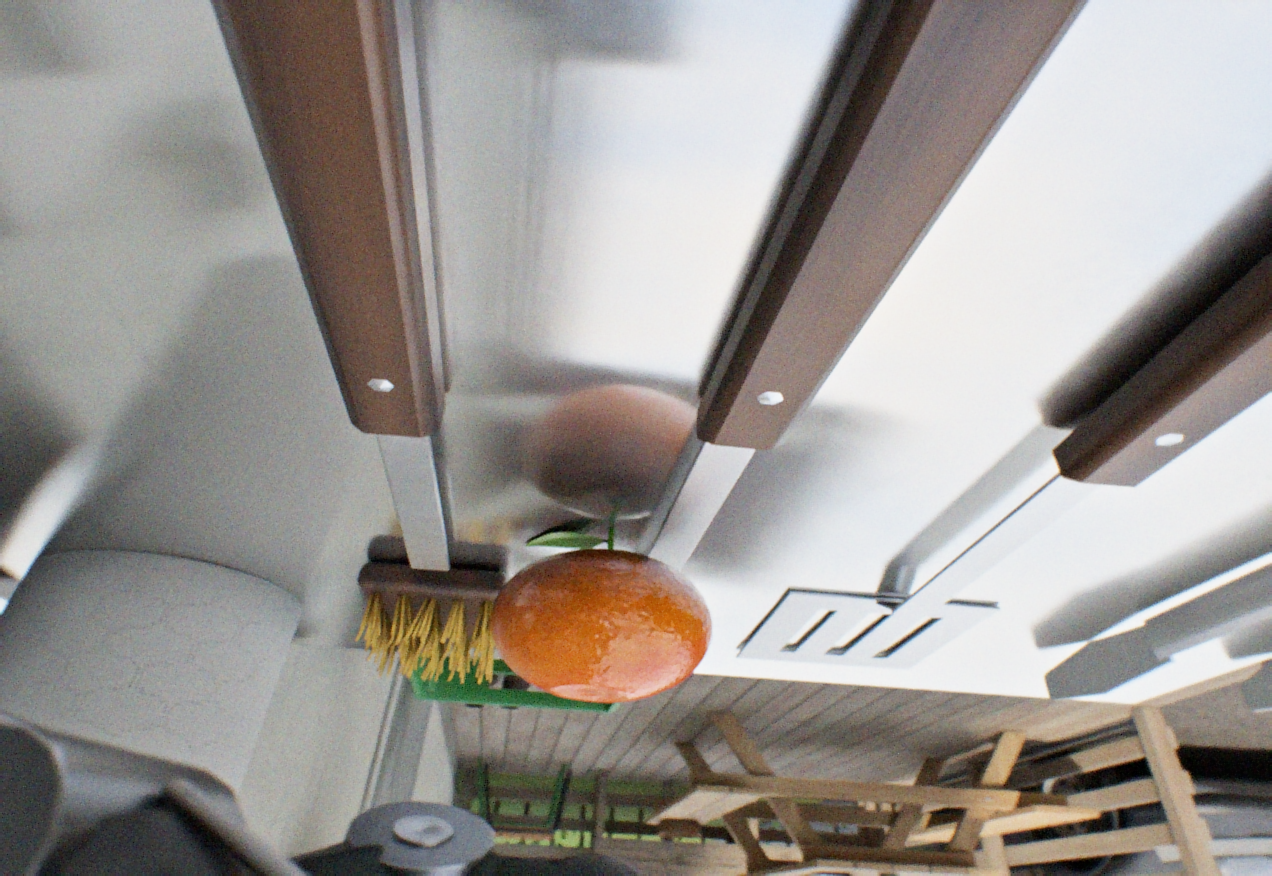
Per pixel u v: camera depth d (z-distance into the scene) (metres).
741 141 0.157
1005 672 0.451
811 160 0.152
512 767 5.454
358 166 0.145
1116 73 0.142
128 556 0.348
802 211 0.155
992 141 0.140
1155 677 0.447
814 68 0.143
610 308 0.201
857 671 0.461
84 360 0.229
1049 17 0.117
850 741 4.301
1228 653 0.407
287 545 0.338
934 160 0.140
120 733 0.308
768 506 0.289
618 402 0.236
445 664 1.397
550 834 4.917
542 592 0.264
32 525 0.331
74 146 0.165
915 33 0.121
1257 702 0.416
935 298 0.193
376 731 1.921
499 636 0.272
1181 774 3.261
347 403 0.217
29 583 0.350
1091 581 0.335
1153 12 0.132
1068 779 4.218
